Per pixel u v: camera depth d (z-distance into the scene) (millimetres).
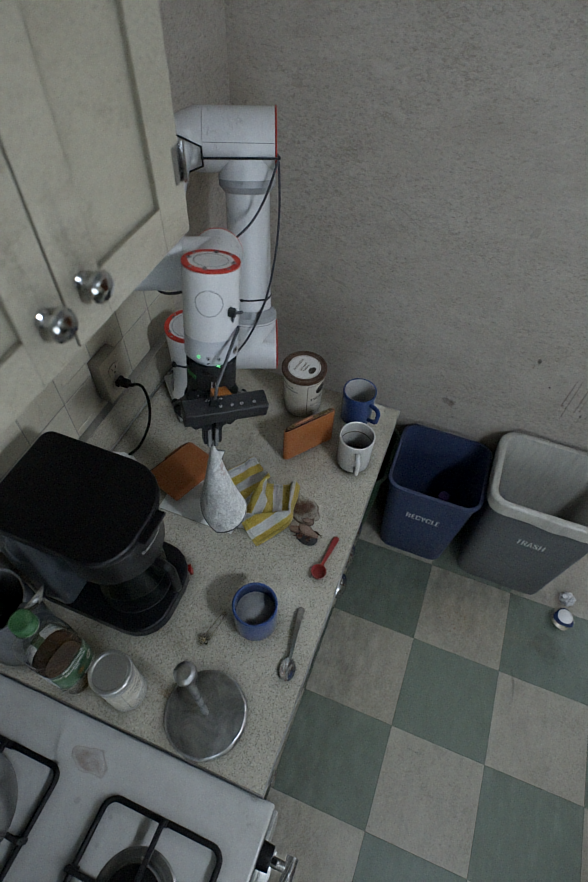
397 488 1795
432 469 2092
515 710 1817
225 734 931
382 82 1209
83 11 459
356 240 1528
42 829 867
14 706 973
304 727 1772
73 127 489
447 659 1912
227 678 986
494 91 1144
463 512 1756
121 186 577
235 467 1276
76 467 874
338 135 1330
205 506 1036
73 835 863
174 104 1150
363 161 1355
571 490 1892
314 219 1527
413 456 2079
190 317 740
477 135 1218
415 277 1546
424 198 1368
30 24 416
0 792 796
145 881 811
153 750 936
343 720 1787
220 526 1061
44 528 807
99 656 891
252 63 1280
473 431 1923
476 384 1758
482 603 2036
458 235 1407
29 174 449
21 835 849
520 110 1152
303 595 1096
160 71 567
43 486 851
